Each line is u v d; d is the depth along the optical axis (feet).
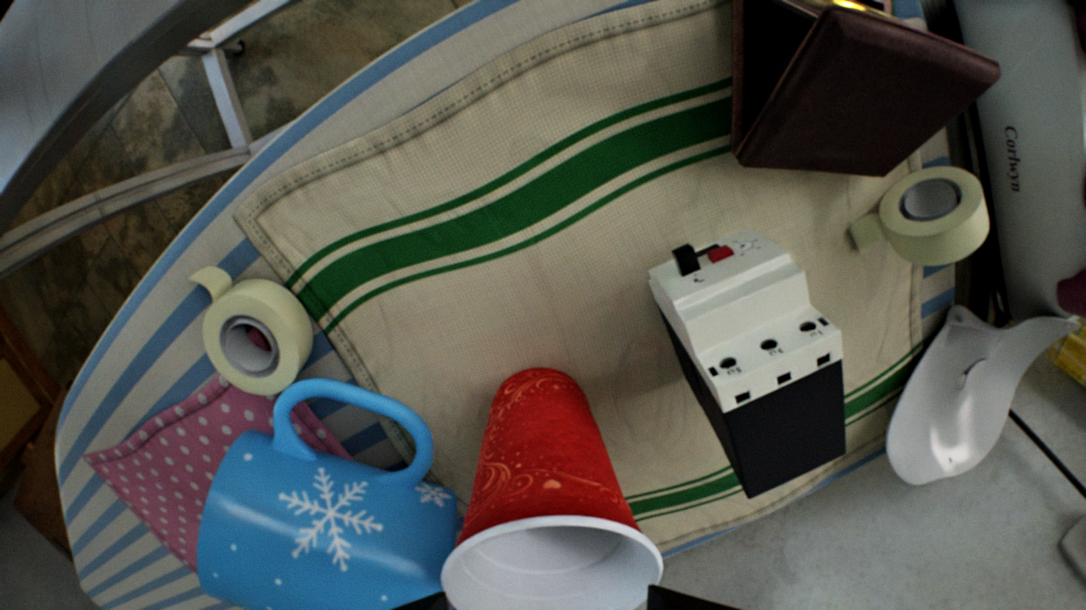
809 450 0.514
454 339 0.699
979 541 0.890
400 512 0.657
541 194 0.592
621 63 0.502
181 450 0.743
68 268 2.664
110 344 0.587
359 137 0.508
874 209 0.647
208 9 0.414
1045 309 0.701
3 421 2.316
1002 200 0.634
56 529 2.339
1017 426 1.030
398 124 0.506
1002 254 0.732
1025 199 0.575
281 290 0.591
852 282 0.726
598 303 0.696
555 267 0.655
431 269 0.630
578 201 0.604
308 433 0.760
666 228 0.641
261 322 0.562
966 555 0.888
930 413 0.931
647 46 0.491
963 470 0.922
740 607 1.129
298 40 2.302
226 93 2.064
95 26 0.293
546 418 0.604
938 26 0.511
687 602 0.282
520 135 0.543
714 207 0.629
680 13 0.467
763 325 0.479
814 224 0.657
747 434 0.482
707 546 1.328
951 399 0.916
